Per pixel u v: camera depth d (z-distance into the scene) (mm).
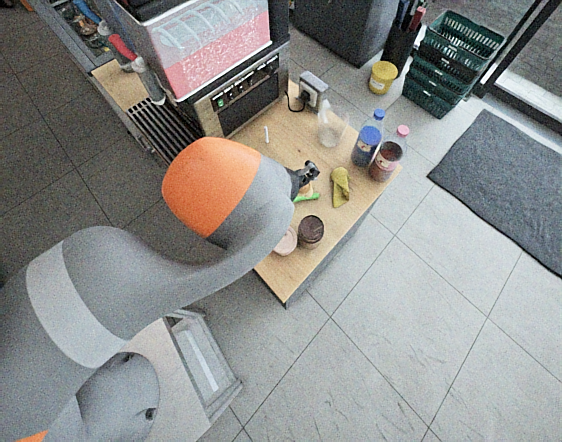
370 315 1638
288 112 1282
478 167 2143
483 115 2397
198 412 842
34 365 269
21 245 1809
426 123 2357
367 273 1755
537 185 2072
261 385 1468
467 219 1940
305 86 1201
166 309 331
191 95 883
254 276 1738
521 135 2296
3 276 1715
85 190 2009
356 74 2636
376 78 2383
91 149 2182
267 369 1502
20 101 2415
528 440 1367
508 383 1486
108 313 297
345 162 1154
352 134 1225
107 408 687
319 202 1065
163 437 813
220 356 1419
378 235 1877
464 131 2321
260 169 389
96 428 635
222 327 1597
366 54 2586
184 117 1126
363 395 1453
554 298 1696
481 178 2096
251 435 1370
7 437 251
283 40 1033
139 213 1930
